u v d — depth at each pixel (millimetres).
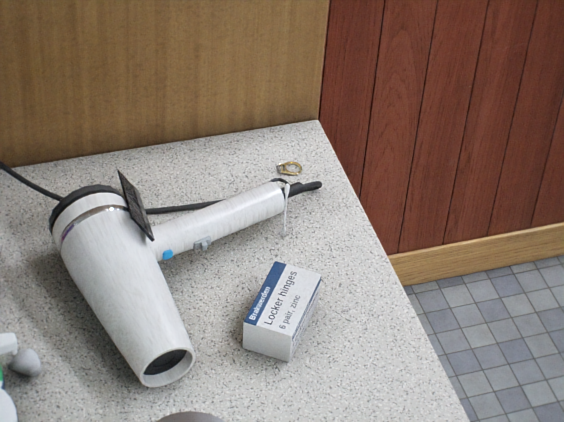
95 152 1553
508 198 2548
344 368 1341
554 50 2323
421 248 2569
